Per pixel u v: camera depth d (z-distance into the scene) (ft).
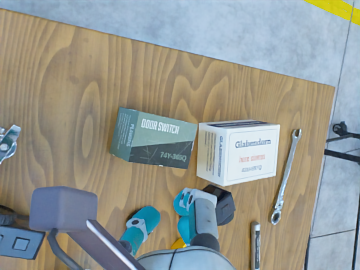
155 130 1.504
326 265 8.168
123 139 1.505
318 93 2.394
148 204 1.746
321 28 6.679
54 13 3.939
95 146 1.539
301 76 6.567
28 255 1.273
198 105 1.826
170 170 1.790
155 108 1.682
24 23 1.304
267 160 1.897
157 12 4.664
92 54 1.467
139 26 4.549
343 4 6.948
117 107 1.569
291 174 2.366
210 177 1.806
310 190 2.522
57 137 1.439
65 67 1.413
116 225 1.662
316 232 7.704
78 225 0.533
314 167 2.505
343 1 6.933
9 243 1.229
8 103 1.316
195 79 1.789
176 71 1.716
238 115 2.000
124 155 1.481
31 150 1.389
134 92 1.605
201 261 0.605
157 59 1.646
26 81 1.339
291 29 6.206
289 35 6.201
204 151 1.828
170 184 1.804
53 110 1.413
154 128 1.500
